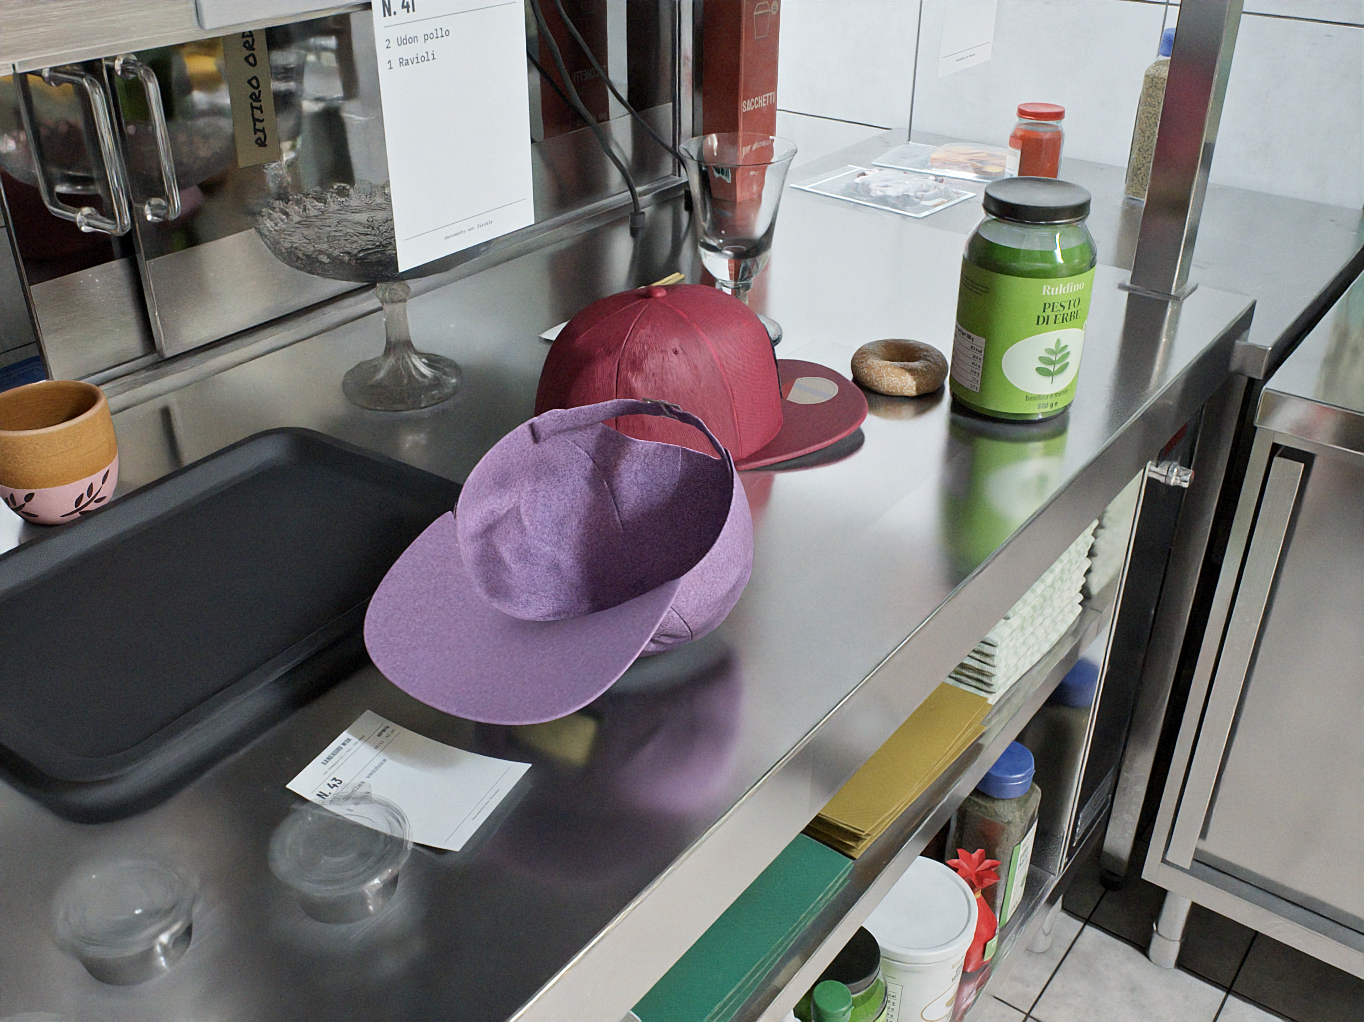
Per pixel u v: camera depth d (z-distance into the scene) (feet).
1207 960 5.704
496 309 4.270
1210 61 4.000
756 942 3.131
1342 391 4.202
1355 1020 5.421
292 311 4.093
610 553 2.865
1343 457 4.205
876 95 7.239
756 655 2.631
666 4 5.080
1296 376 4.303
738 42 4.701
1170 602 5.242
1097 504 3.535
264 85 3.750
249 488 3.209
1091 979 5.619
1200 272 5.175
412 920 2.028
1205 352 4.008
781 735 2.416
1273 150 6.091
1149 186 4.277
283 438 3.338
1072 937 5.821
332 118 3.982
